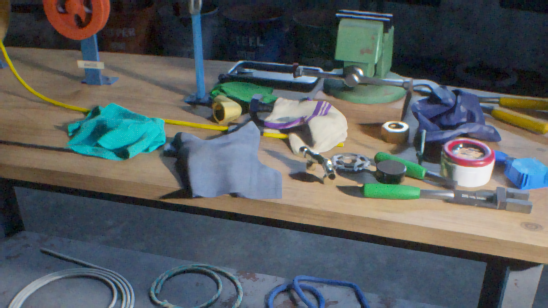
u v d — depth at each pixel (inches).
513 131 50.43
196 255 94.29
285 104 50.65
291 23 146.92
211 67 60.75
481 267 92.71
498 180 44.08
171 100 54.41
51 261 77.05
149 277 74.79
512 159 45.78
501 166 45.70
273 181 43.38
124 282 73.65
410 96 54.18
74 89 56.80
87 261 77.11
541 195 42.61
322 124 47.26
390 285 89.26
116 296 71.52
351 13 47.41
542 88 127.83
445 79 129.73
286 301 71.69
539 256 38.40
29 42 167.81
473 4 133.47
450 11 135.73
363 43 45.83
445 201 41.74
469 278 90.66
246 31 135.77
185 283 73.99
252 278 74.84
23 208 104.38
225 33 141.13
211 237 97.94
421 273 91.46
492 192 42.77
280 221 43.81
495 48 137.70
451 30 138.10
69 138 48.78
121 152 46.64
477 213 40.66
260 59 139.62
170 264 76.79
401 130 47.58
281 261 93.34
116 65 61.58
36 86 57.67
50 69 61.20
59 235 98.15
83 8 52.02
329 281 76.01
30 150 47.27
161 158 46.04
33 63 62.80
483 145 44.00
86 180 44.46
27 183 48.03
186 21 138.25
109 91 56.23
